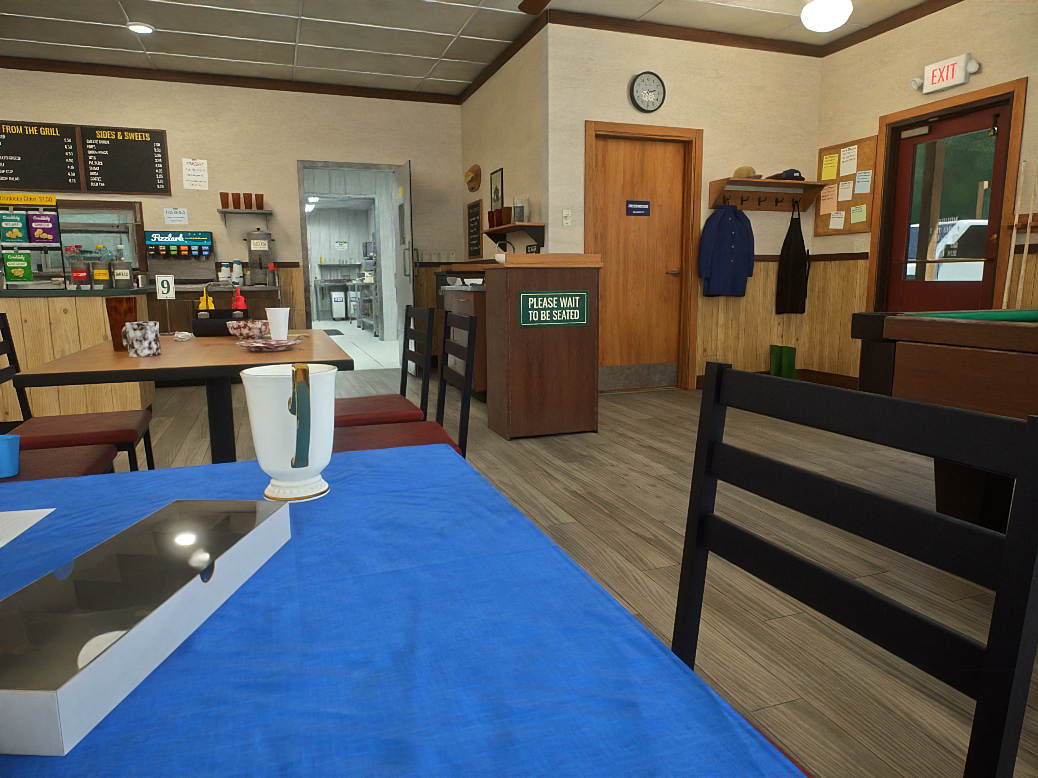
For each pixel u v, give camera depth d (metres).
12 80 5.913
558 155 5.118
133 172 6.301
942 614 1.920
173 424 4.567
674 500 2.923
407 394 5.691
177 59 5.978
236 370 1.682
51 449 1.981
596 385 4.163
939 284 4.990
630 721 0.311
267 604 0.427
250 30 5.302
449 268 6.436
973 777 0.524
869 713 1.487
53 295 4.217
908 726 1.443
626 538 2.500
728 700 1.537
